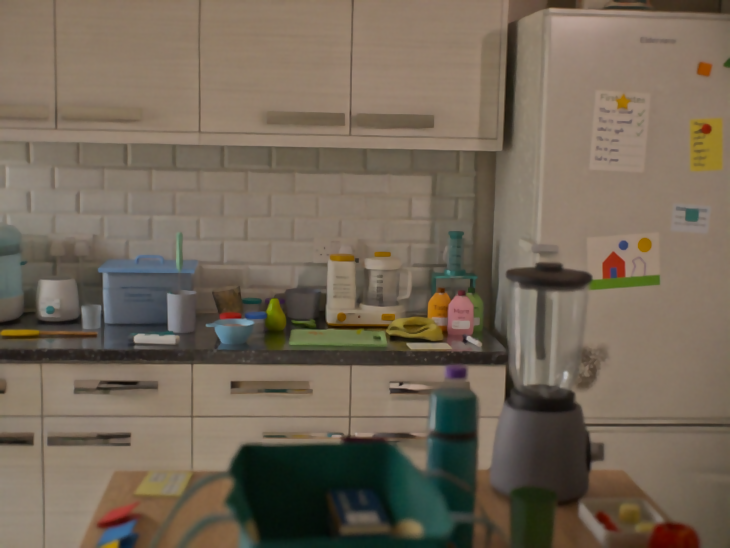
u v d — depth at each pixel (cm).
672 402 308.0
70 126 320.1
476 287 368.7
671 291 303.5
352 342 313.8
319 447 134.5
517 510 183.5
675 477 311.1
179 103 321.6
